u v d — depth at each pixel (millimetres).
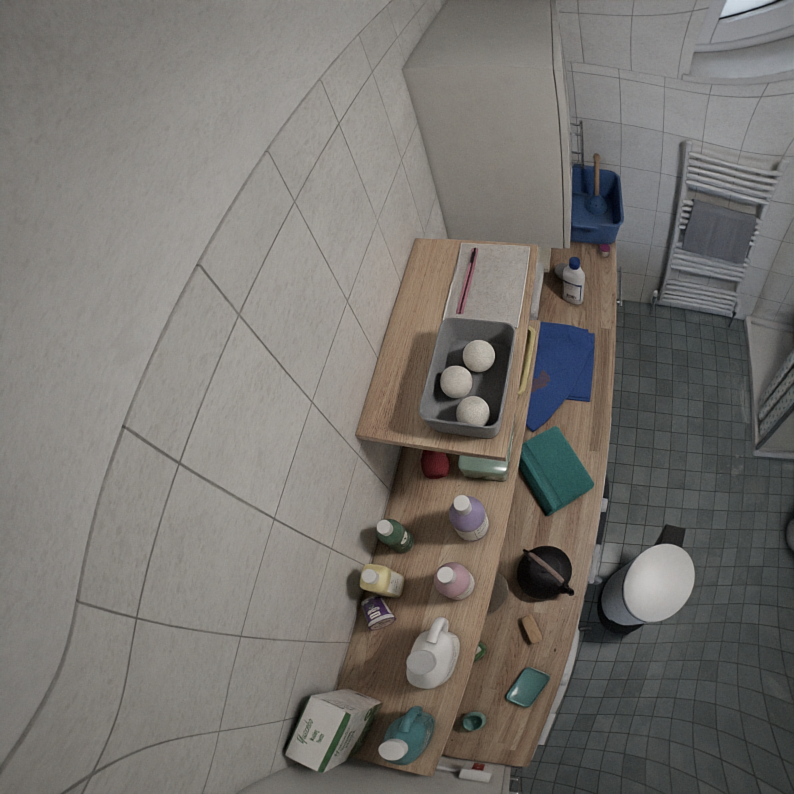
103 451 434
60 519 371
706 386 2386
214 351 585
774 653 1632
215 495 611
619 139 1806
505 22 1072
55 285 351
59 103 300
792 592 1719
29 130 282
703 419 2312
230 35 480
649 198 2037
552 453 1506
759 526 1933
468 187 1310
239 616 670
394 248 1108
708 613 1826
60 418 376
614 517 2230
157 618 496
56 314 359
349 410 983
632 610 1501
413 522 1219
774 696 1569
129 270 444
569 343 1692
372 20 823
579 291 1708
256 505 704
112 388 442
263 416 703
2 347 298
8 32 266
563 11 1317
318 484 889
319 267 804
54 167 314
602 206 1926
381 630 1107
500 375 995
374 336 1060
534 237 1413
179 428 538
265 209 640
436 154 1231
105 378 432
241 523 670
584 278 1659
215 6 435
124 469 456
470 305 1087
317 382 847
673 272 2409
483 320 986
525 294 1075
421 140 1192
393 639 1090
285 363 744
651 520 2166
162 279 493
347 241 886
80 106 319
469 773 951
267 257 664
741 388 2311
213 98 497
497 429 912
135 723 425
